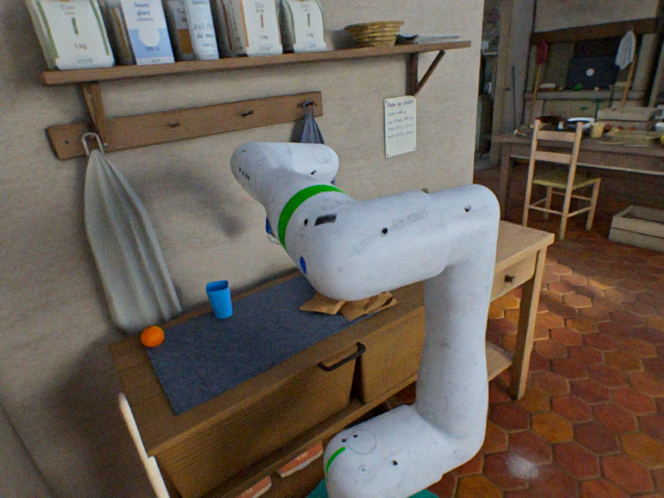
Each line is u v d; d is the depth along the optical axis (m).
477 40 1.746
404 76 1.575
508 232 1.577
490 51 6.428
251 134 1.290
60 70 0.819
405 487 0.657
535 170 5.255
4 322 1.056
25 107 0.952
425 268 0.515
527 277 1.558
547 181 3.287
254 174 0.743
